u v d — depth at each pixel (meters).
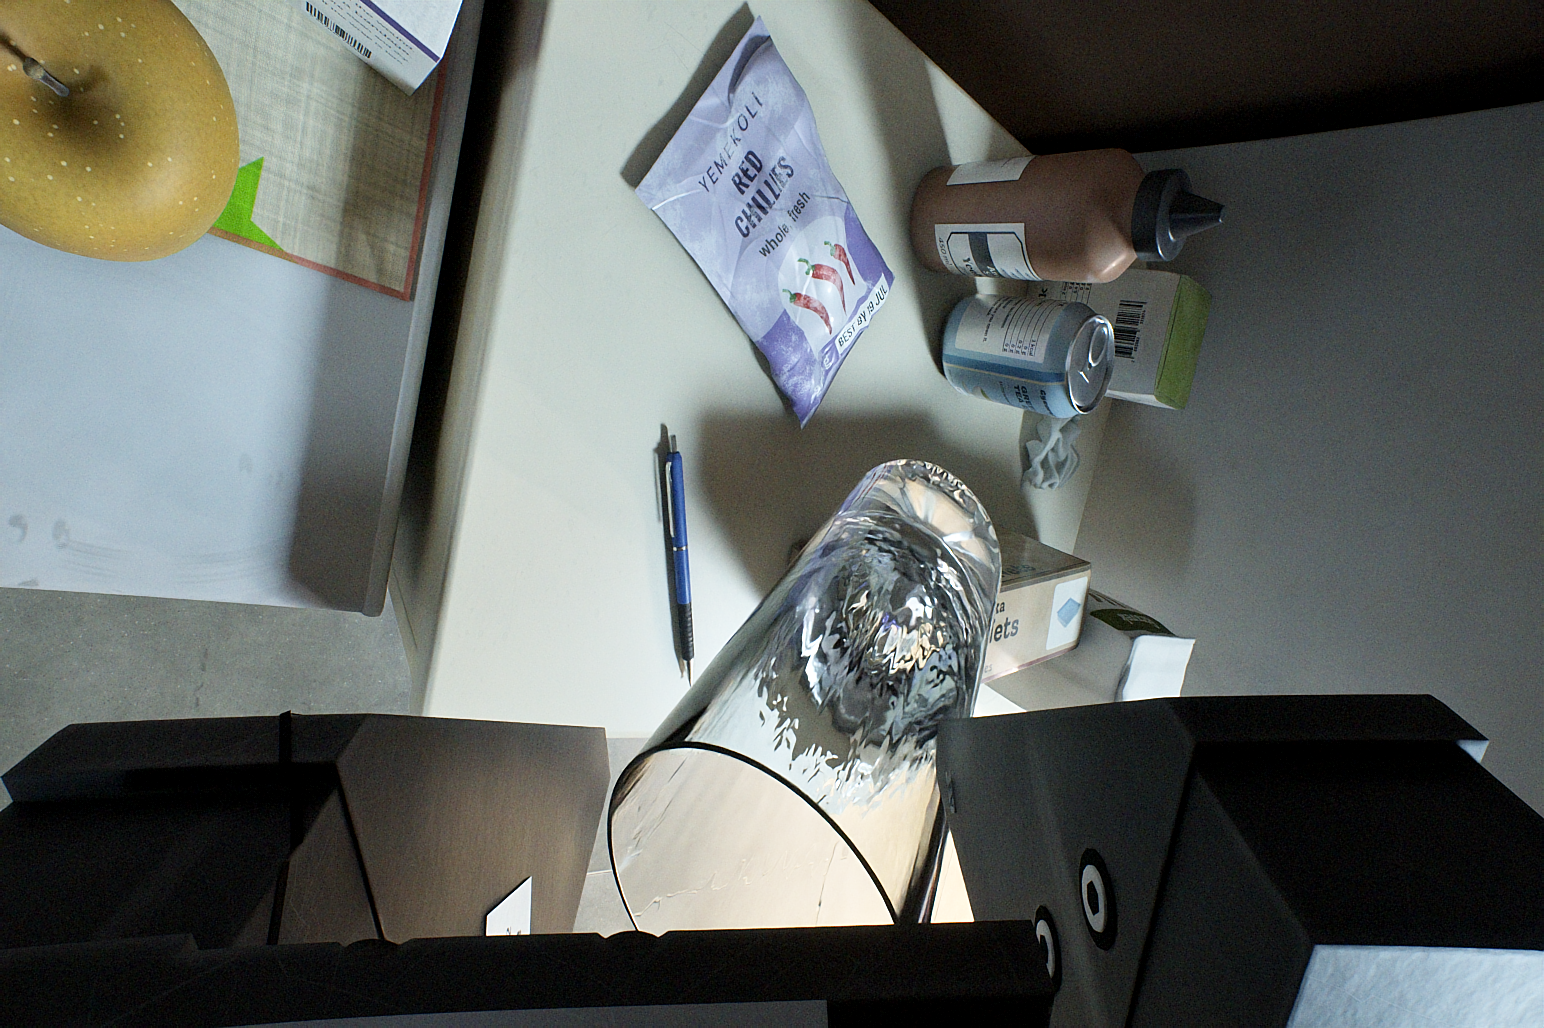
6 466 0.327
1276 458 0.804
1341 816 0.055
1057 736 0.086
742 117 0.402
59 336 0.327
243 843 0.052
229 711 1.112
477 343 0.368
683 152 0.391
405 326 0.405
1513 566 0.650
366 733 0.060
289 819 0.054
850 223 0.458
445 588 0.374
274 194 0.357
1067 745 0.084
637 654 0.451
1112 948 0.073
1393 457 0.723
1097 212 0.391
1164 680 0.568
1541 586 0.636
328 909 0.056
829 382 0.485
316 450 0.392
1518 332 0.666
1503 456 0.663
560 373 0.385
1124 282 0.533
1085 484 0.726
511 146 0.360
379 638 1.217
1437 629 0.683
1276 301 0.823
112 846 0.053
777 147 0.411
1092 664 0.551
